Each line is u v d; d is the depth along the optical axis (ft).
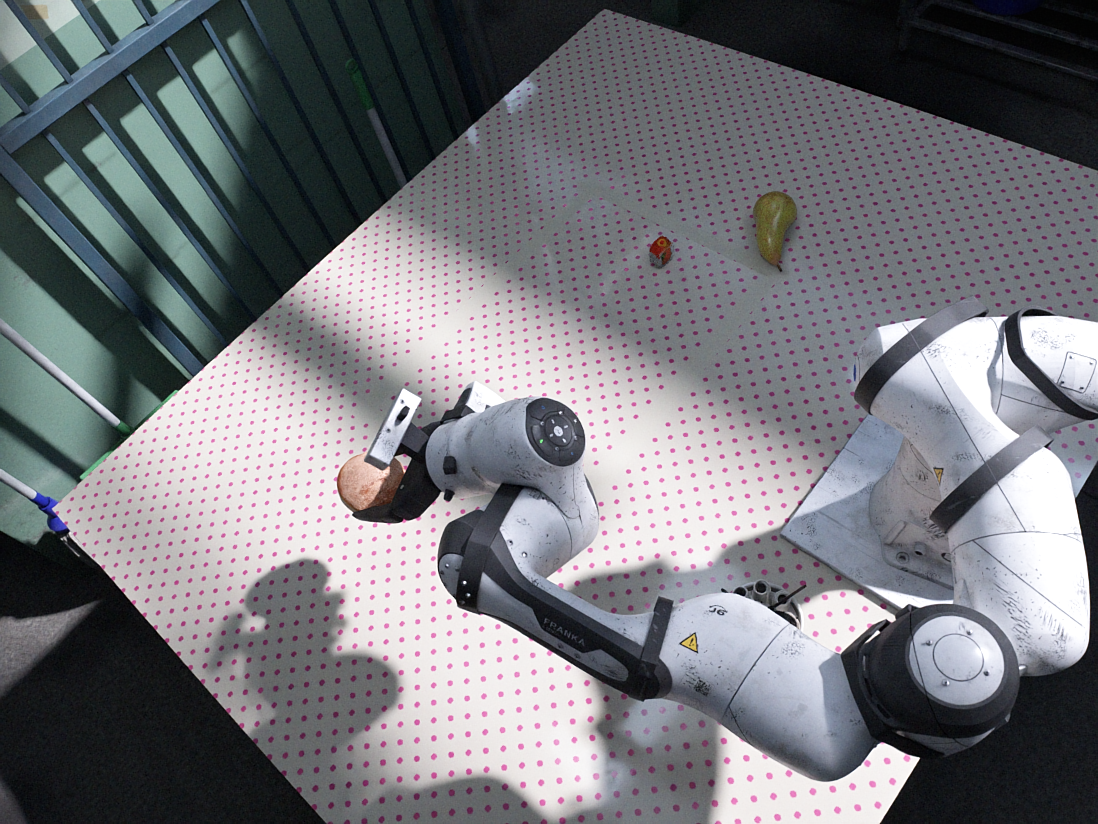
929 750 2.186
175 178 5.886
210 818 5.823
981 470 2.393
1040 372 2.485
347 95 6.634
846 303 4.337
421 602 3.899
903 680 2.047
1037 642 2.183
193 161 5.925
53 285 5.599
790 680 2.241
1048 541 2.258
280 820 5.729
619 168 5.185
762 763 3.264
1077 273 4.170
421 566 3.997
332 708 3.708
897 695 2.056
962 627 2.046
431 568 3.982
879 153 4.850
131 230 5.657
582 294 4.701
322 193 6.939
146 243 5.967
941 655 2.015
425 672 3.717
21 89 4.853
